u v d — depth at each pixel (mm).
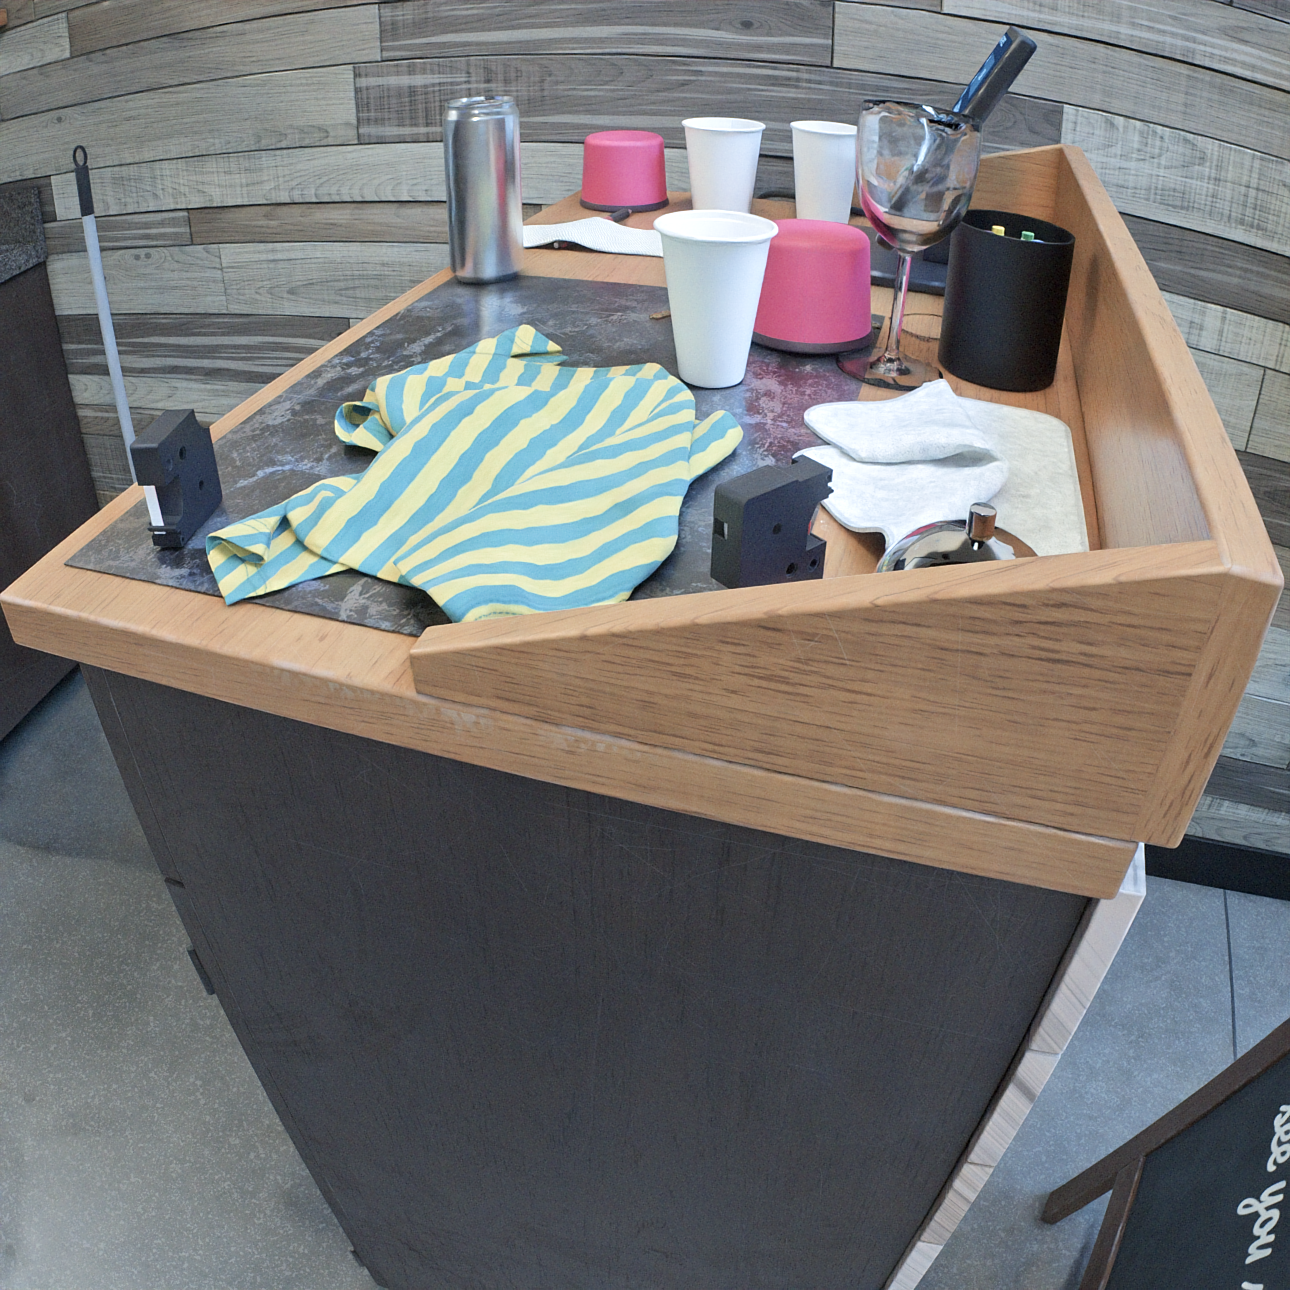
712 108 1154
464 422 505
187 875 575
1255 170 968
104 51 1306
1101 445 511
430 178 1315
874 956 428
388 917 525
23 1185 1157
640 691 356
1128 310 461
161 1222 1148
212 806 521
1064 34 970
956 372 639
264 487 521
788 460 537
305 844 511
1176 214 1040
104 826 1712
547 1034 544
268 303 1511
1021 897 384
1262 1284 617
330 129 1306
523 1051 564
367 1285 1110
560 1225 714
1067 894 376
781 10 1055
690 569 455
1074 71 986
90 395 1738
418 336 689
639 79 1156
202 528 490
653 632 340
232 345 1579
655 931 462
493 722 387
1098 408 535
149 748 511
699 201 955
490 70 1198
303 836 508
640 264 823
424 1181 744
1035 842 341
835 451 541
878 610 309
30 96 1385
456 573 411
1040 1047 418
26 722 1929
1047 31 975
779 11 1057
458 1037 578
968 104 643
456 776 442
